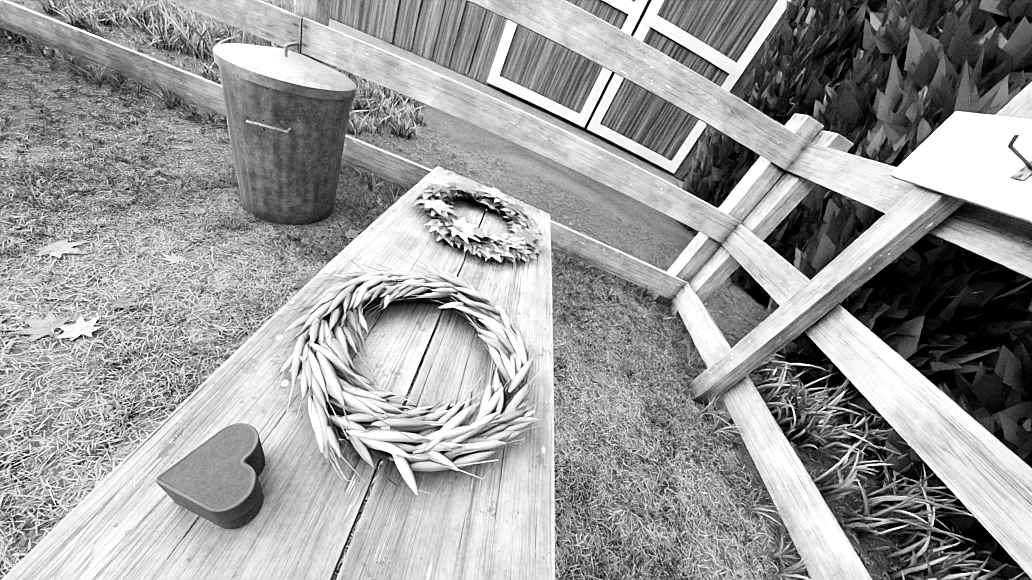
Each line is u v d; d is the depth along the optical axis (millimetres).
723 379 1212
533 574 279
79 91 1271
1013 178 606
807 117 1263
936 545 1043
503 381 411
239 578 206
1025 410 924
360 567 238
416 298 475
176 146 1245
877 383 812
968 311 1215
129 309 700
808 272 1920
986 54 1137
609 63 1226
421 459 291
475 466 338
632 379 1237
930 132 1298
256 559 217
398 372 389
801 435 1358
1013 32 1086
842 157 1130
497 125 1411
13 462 445
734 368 1171
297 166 1035
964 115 721
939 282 1268
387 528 265
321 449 264
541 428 407
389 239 591
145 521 207
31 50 1371
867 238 877
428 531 275
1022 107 637
